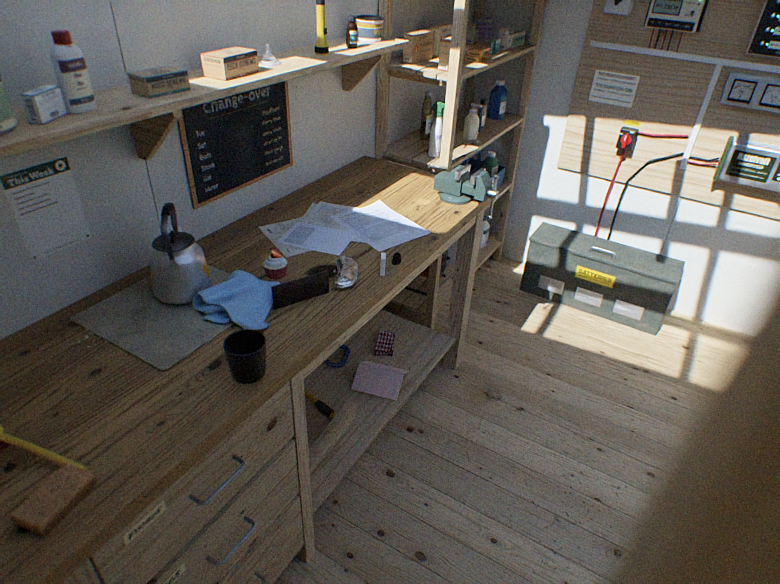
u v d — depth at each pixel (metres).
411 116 2.592
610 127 2.766
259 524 1.404
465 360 2.627
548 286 3.048
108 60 1.258
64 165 1.249
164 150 1.468
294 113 1.870
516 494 2.019
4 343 1.238
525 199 3.212
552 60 2.777
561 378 2.555
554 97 2.857
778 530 0.075
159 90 1.227
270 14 1.633
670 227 2.863
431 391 2.442
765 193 2.552
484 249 3.259
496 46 2.439
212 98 1.300
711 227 2.760
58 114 1.076
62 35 1.032
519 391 2.469
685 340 2.842
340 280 1.474
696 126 2.555
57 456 0.967
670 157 2.677
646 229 2.932
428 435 2.230
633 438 2.271
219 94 1.314
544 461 2.151
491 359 2.642
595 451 2.205
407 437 2.216
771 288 0.086
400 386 2.140
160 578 1.116
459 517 1.929
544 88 2.861
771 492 0.073
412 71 2.132
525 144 3.056
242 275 1.447
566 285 2.989
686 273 2.932
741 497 0.076
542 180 3.103
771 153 2.398
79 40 1.189
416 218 1.863
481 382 2.505
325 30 1.662
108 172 1.349
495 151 3.168
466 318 2.440
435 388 2.459
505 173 3.200
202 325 1.319
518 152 3.043
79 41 1.190
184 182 1.561
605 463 2.158
